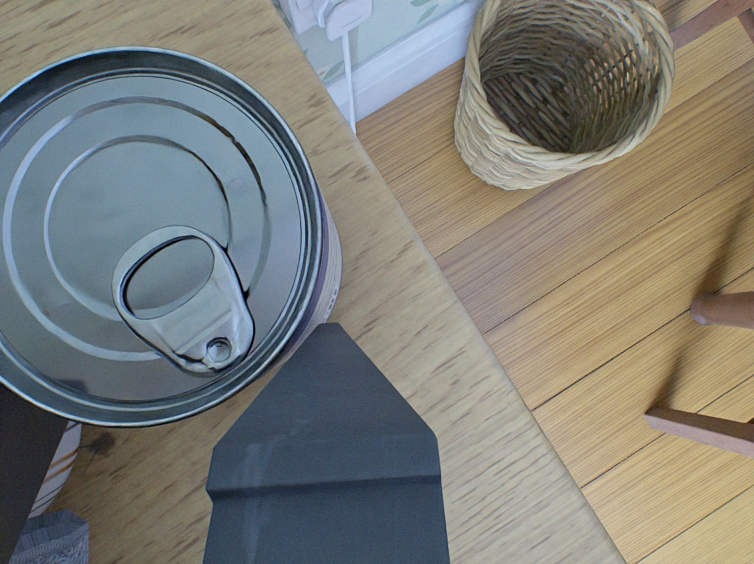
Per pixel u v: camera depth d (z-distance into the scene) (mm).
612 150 697
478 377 217
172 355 120
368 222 219
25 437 136
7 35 221
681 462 950
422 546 60
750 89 985
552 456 216
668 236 969
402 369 216
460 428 215
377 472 64
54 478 182
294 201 124
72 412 118
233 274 122
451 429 215
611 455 948
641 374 956
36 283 123
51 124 124
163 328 121
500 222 967
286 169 125
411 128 974
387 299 218
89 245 124
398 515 62
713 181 976
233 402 215
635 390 955
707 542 943
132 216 124
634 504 945
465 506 214
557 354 956
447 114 976
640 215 971
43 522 155
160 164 125
